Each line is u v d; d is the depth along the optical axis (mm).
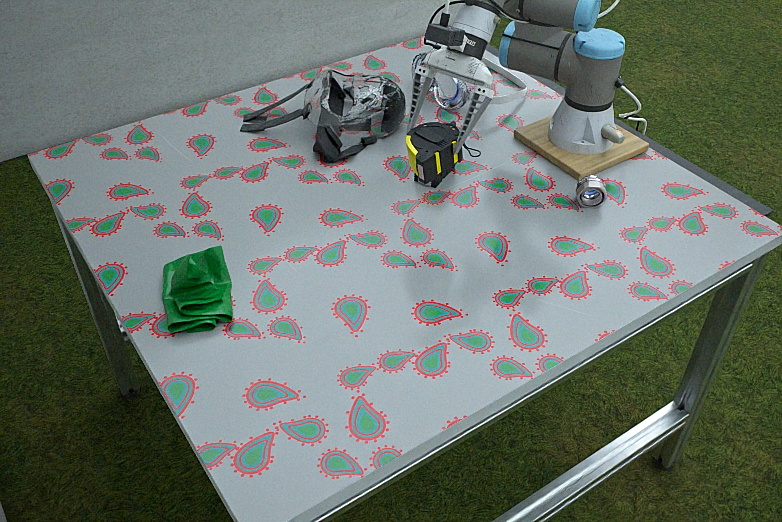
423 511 1676
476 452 1791
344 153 1454
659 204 1357
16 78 2554
